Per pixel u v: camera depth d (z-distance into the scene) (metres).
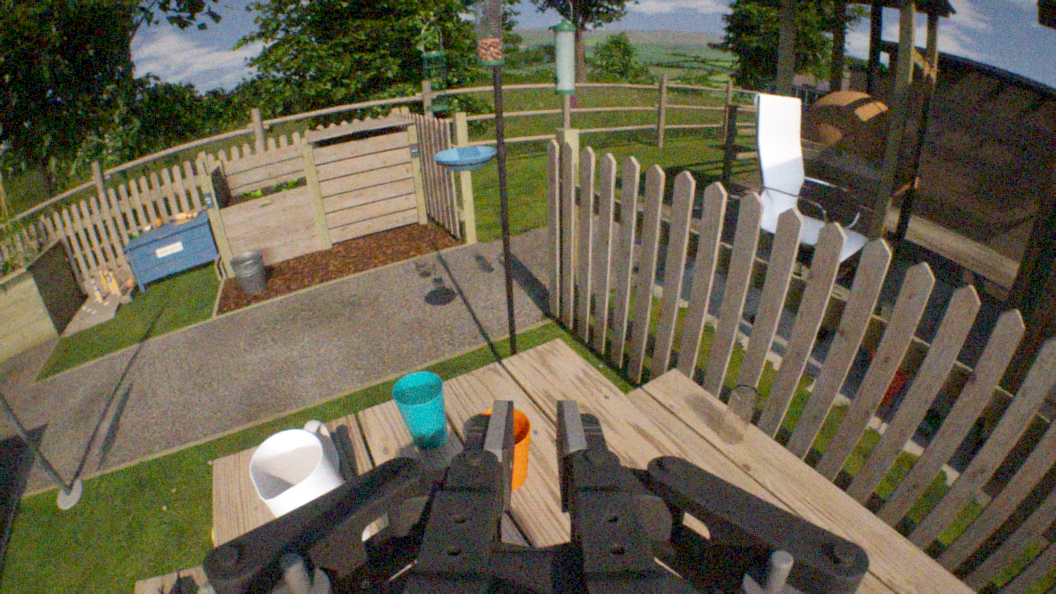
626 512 0.074
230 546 0.060
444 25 5.519
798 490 0.785
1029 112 2.199
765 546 0.066
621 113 9.963
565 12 18.261
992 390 0.536
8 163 2.053
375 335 2.162
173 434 1.449
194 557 0.969
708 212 1.163
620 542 0.065
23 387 1.512
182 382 1.769
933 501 1.019
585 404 0.703
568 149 1.661
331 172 3.033
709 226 1.176
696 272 1.273
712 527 0.078
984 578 0.501
